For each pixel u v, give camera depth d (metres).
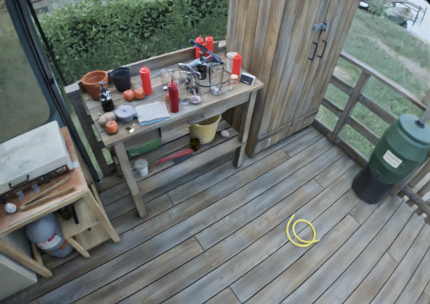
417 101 1.567
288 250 1.734
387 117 1.866
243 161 2.279
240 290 1.542
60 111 1.480
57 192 1.153
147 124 1.286
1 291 1.221
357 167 2.290
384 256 1.689
